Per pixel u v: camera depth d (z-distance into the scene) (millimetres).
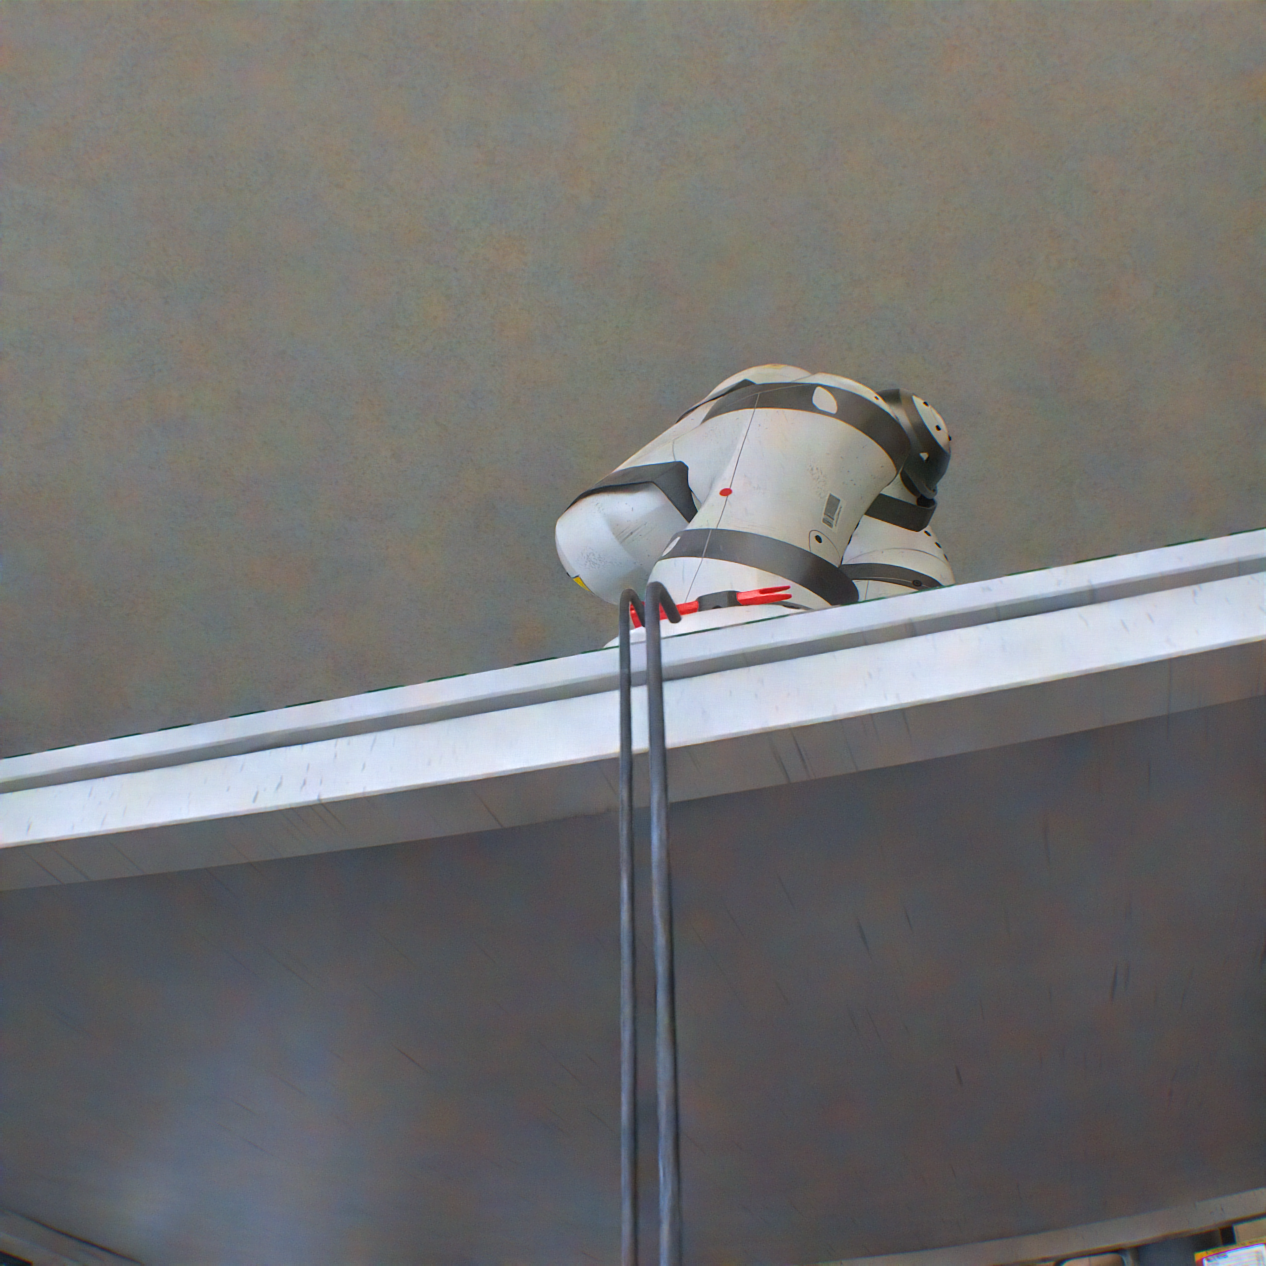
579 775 520
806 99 1758
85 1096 950
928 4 1613
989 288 2020
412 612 2627
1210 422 2220
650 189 1893
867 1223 1232
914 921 693
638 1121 941
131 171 1834
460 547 2489
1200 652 463
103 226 1912
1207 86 1679
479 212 1925
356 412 2236
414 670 2763
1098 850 641
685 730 509
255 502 2396
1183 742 571
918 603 514
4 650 2718
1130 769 586
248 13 1623
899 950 719
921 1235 1296
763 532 762
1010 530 2445
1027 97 1731
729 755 510
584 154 1843
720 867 646
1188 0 1557
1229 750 576
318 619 2642
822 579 740
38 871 589
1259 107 1697
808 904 676
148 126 1770
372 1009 781
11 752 3011
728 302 2060
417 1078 873
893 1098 913
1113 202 1871
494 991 757
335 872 653
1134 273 1978
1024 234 1933
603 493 884
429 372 2171
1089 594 496
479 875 652
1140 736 566
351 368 2161
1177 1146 1082
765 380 1007
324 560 2514
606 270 2013
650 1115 930
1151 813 616
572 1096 897
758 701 510
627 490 870
